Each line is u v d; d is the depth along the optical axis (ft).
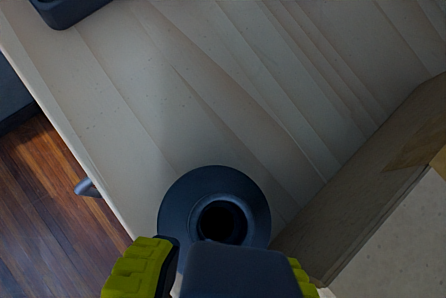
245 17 0.985
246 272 0.227
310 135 0.956
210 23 0.967
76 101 0.884
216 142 0.917
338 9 1.030
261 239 0.728
